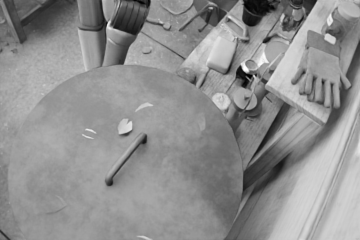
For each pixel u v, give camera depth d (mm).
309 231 480
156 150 693
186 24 2455
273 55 1302
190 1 2755
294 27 1362
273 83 769
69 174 640
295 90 770
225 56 1348
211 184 682
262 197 1112
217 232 639
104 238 595
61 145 668
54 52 2296
